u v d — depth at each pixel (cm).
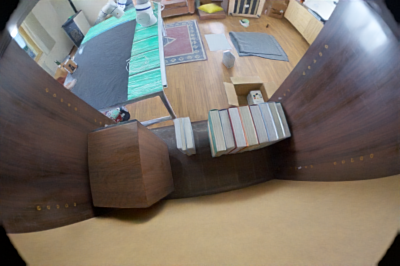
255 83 153.5
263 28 234.2
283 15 260.7
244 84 154.3
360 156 16.1
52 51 163.7
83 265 6.2
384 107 8.5
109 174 30.5
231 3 209.1
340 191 17.4
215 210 35.6
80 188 26.7
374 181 10.0
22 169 8.8
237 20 240.8
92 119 38.9
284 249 10.5
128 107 178.2
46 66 152.3
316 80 28.5
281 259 8.8
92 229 19.2
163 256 13.8
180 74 192.4
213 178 61.4
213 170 62.5
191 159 64.1
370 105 12.5
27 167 10.5
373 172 11.3
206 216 31.6
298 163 42.6
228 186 60.1
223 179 61.2
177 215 35.0
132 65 103.7
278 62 201.8
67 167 23.9
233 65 193.4
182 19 242.2
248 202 36.6
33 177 11.6
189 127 49.5
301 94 36.7
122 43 115.3
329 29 17.0
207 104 177.3
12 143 7.0
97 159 31.6
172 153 65.0
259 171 61.8
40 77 15.1
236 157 64.1
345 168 20.8
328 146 27.5
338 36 15.4
